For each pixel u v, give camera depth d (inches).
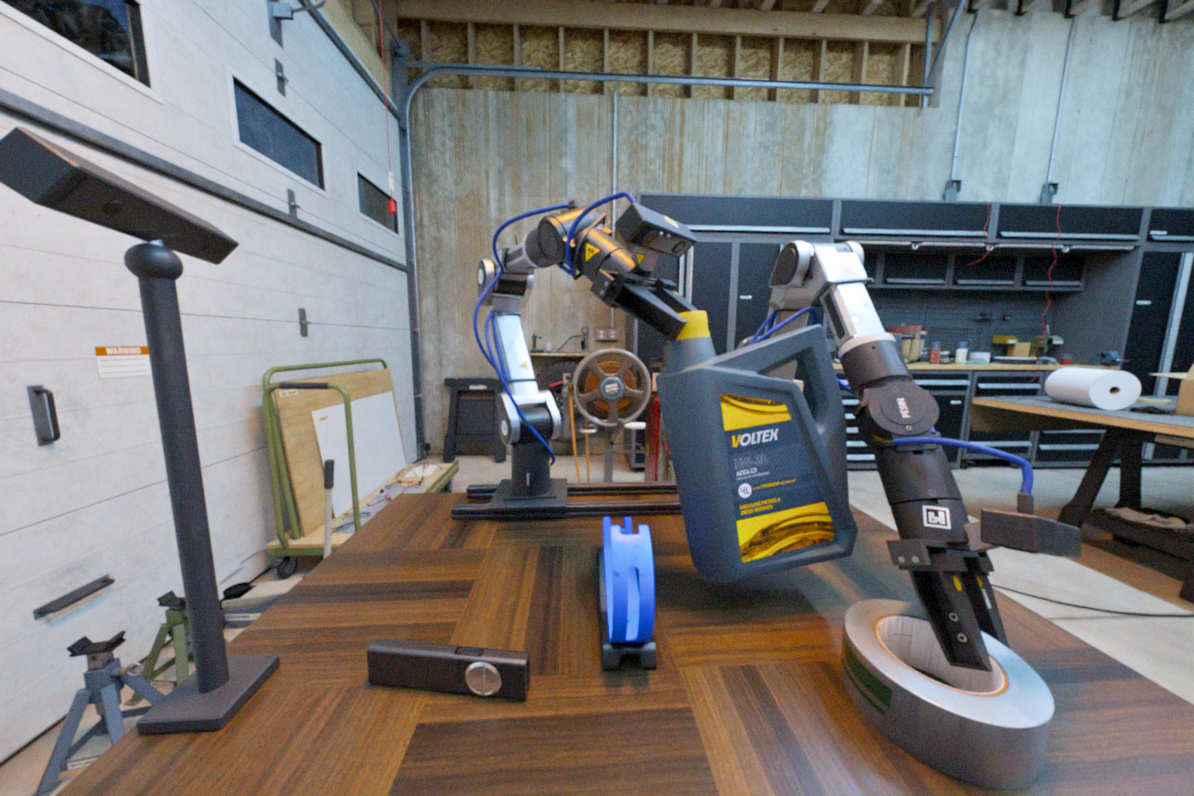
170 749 10.78
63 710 43.78
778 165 139.60
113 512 48.46
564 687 12.81
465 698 12.39
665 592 17.71
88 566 45.99
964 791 9.91
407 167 129.71
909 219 121.21
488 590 17.76
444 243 137.54
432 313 140.58
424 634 15.07
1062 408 77.86
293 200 78.63
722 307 122.03
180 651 46.90
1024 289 139.25
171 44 55.28
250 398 68.60
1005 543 11.03
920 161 141.88
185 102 57.25
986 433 132.36
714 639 14.93
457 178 134.87
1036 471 133.72
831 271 19.19
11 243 39.71
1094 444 134.89
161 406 10.76
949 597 12.13
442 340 142.05
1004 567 75.89
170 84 55.15
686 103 135.27
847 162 140.65
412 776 10.16
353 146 99.72
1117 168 145.82
